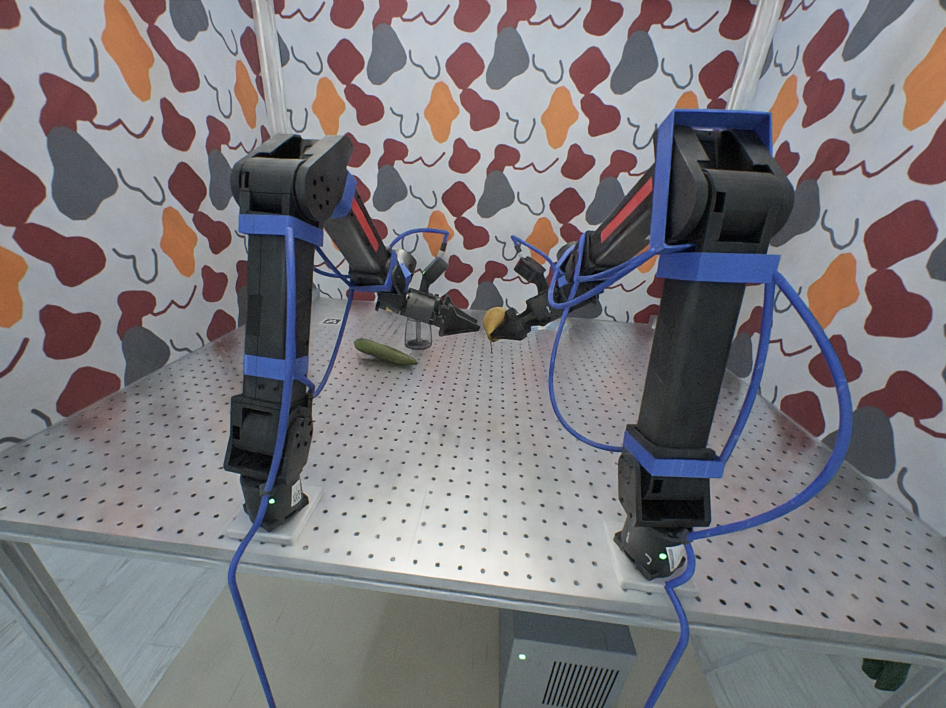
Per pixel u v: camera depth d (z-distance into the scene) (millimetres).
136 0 647
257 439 390
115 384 670
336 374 784
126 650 1057
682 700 835
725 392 803
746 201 292
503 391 756
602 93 965
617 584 392
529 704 780
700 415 347
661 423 353
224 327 936
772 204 293
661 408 352
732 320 323
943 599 396
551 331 1100
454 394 734
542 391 764
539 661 710
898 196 557
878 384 562
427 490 498
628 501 380
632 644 689
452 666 871
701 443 355
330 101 1034
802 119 750
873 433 563
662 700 833
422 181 1097
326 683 829
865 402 578
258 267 372
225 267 921
